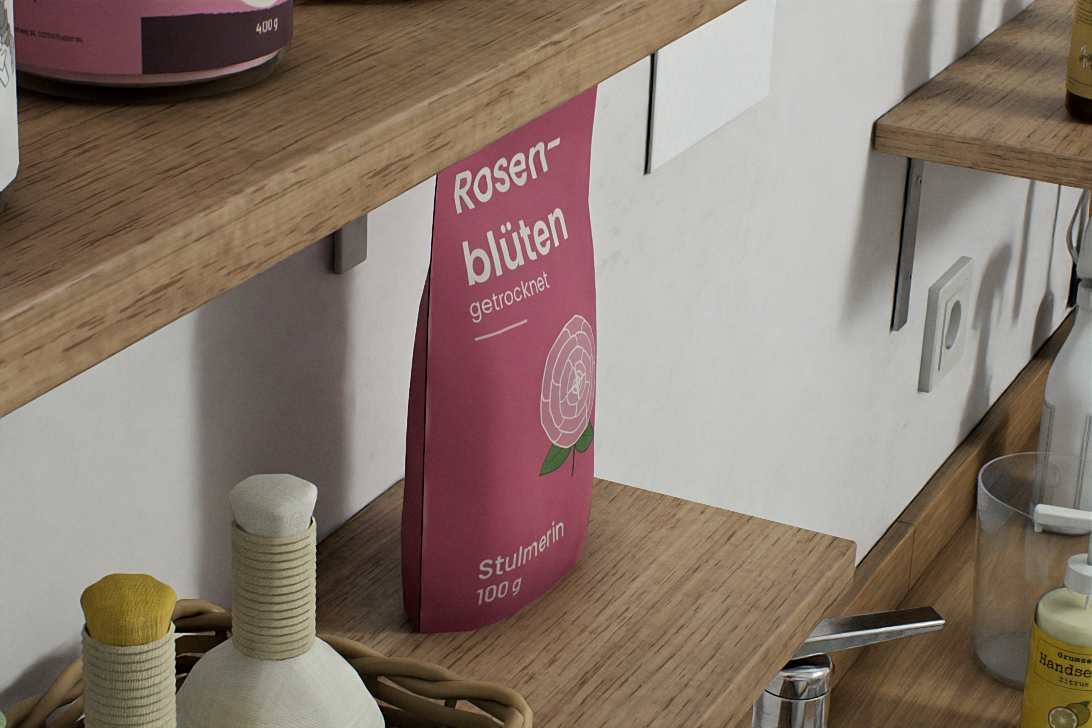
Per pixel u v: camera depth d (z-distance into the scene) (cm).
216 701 81.9
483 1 72.6
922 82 175.7
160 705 74.7
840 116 160.4
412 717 87.8
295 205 58.2
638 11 74.3
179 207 55.0
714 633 100.4
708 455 150.7
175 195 55.7
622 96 127.1
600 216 127.8
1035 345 226.0
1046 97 173.5
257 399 99.6
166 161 57.9
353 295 105.2
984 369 210.2
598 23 71.8
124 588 73.9
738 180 145.4
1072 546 203.8
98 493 90.5
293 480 81.4
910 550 192.7
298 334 101.6
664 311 138.9
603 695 95.5
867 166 168.0
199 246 54.7
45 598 88.8
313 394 103.8
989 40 186.9
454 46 68.0
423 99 63.3
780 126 150.2
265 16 62.7
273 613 81.3
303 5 71.3
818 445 171.0
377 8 71.3
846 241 167.2
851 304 171.2
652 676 97.0
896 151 166.8
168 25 60.9
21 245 52.4
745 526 109.5
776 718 147.1
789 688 146.1
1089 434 201.4
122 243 52.7
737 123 143.3
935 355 190.4
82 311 51.2
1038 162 162.7
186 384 94.5
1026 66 180.7
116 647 73.4
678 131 134.0
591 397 102.5
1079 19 166.6
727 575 105.1
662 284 137.8
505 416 96.9
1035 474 205.5
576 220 100.6
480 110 66.0
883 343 180.5
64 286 50.5
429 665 87.3
